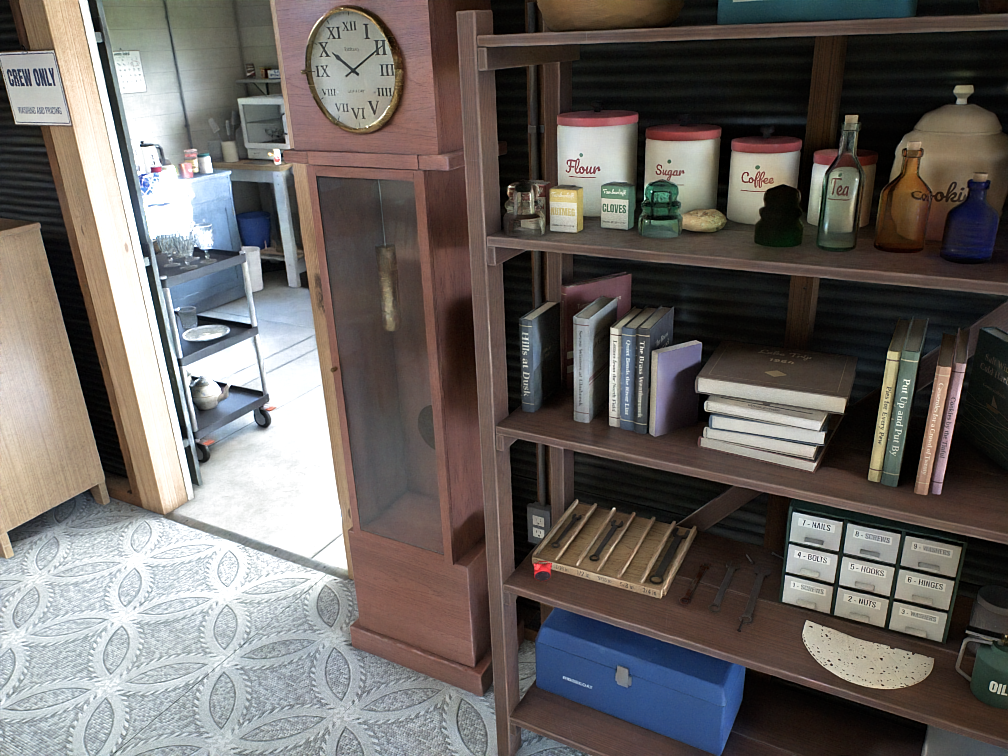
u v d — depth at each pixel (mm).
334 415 2533
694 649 1654
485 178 1506
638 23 1400
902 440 1382
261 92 6352
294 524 3122
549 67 1708
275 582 2791
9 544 2982
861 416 1671
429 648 2325
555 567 1885
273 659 2443
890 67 1566
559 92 1718
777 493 1440
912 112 1573
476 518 2209
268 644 2505
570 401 1793
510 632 1937
